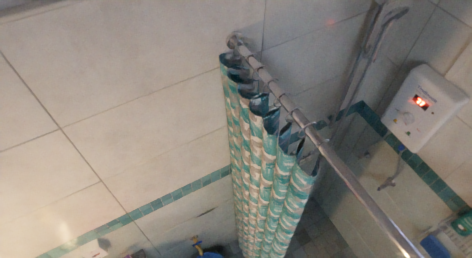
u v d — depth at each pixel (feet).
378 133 5.314
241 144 3.324
